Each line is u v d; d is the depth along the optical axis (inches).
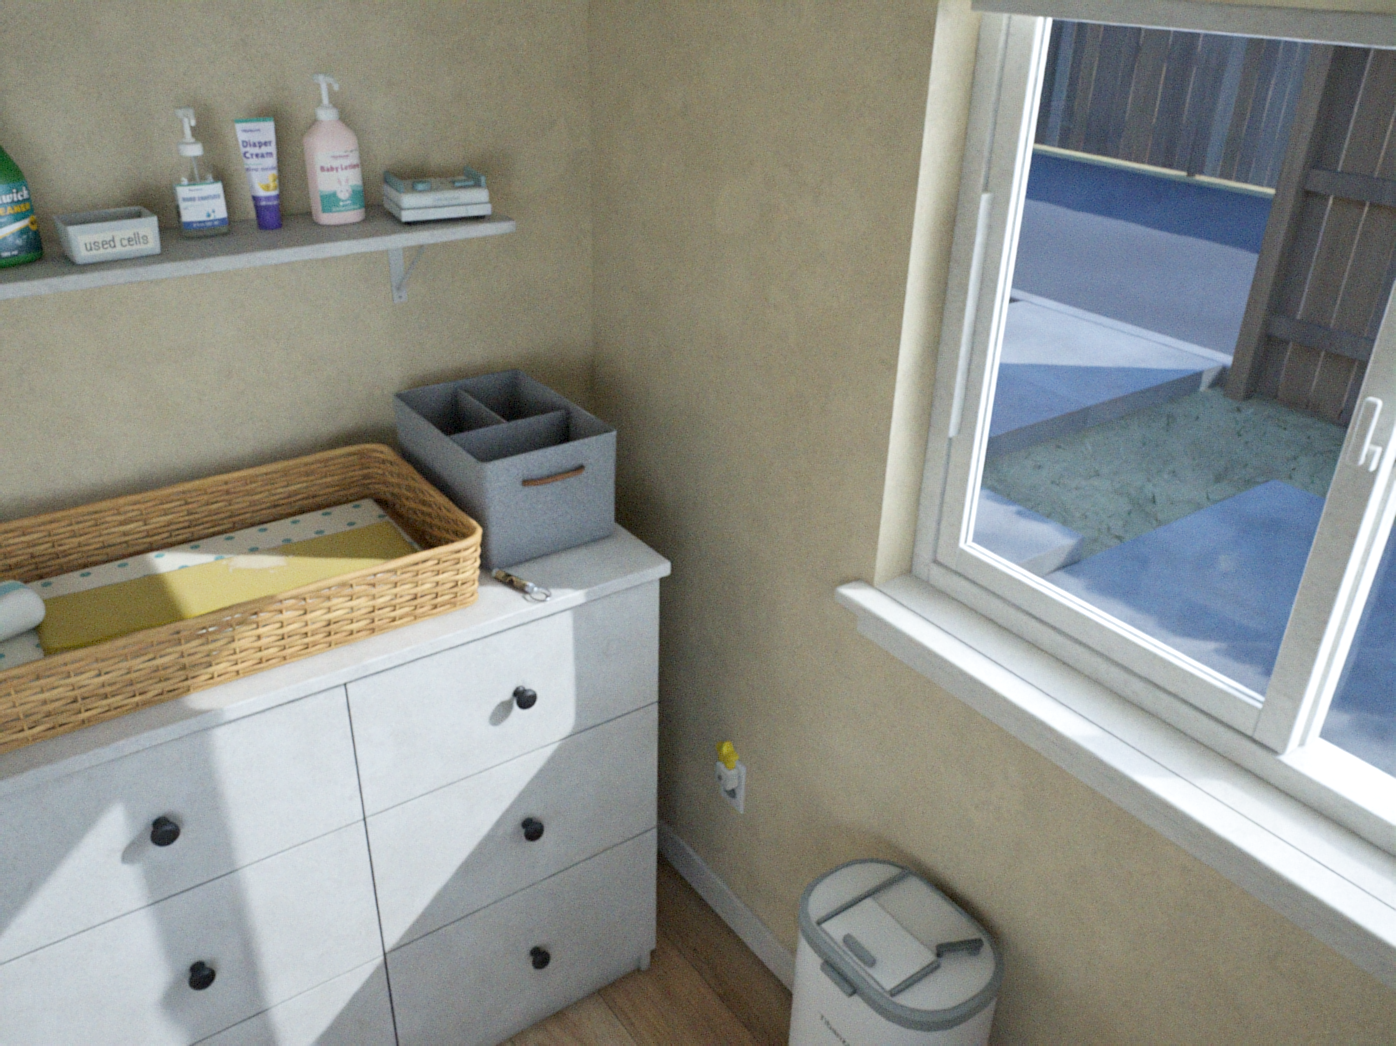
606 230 78.69
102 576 62.85
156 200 63.39
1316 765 49.36
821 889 64.87
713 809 87.36
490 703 65.04
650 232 74.29
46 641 56.82
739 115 63.95
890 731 66.94
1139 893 54.38
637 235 75.65
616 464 86.05
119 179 61.93
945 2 50.98
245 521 69.44
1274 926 48.65
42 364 63.29
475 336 78.26
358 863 63.99
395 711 61.35
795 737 75.43
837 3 55.74
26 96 58.03
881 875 65.93
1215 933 51.30
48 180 60.02
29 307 61.82
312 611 60.17
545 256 78.99
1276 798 49.46
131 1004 58.86
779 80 60.54
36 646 56.72
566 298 81.30
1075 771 55.12
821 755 73.47
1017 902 61.64
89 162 60.79
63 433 65.32
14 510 65.41
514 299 78.89
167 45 60.77
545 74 73.78
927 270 57.14
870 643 66.38
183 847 57.00
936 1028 57.49
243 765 57.16
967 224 56.23
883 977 59.16
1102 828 55.26
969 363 58.66
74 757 51.36
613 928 79.74
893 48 53.56
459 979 72.58
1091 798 55.35
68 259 57.86
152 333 66.01
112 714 53.64
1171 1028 54.90
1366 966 45.07
